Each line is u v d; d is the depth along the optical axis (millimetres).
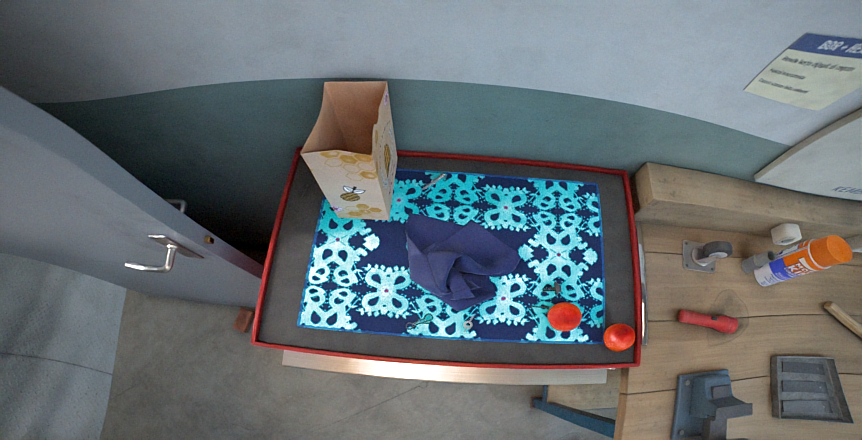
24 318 1501
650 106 569
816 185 662
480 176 781
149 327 1536
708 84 478
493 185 773
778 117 502
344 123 674
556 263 714
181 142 777
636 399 684
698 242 819
